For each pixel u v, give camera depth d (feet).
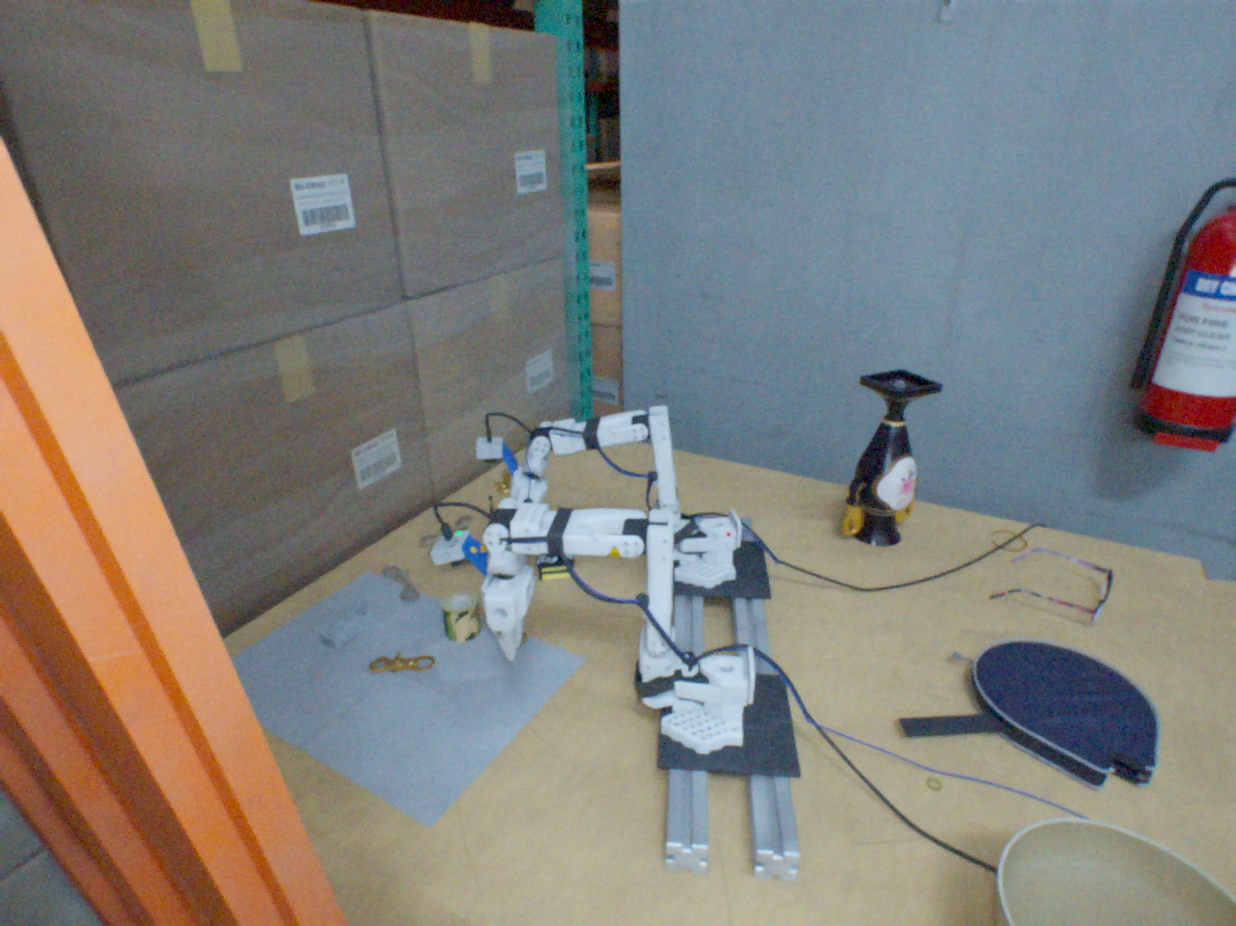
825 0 4.748
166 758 1.056
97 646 0.938
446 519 4.334
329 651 3.271
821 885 2.246
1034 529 4.119
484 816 2.488
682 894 2.228
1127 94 4.192
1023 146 4.525
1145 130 4.213
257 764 1.125
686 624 3.230
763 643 3.071
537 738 2.796
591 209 6.515
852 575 3.741
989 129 4.578
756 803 2.361
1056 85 4.333
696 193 5.661
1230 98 3.988
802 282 5.520
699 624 3.193
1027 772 2.615
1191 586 3.607
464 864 2.329
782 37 4.953
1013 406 5.124
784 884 2.251
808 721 2.595
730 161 5.440
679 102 5.459
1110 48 4.152
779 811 2.332
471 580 3.758
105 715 1.019
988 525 4.167
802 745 2.743
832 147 5.061
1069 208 4.531
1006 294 4.880
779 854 2.222
